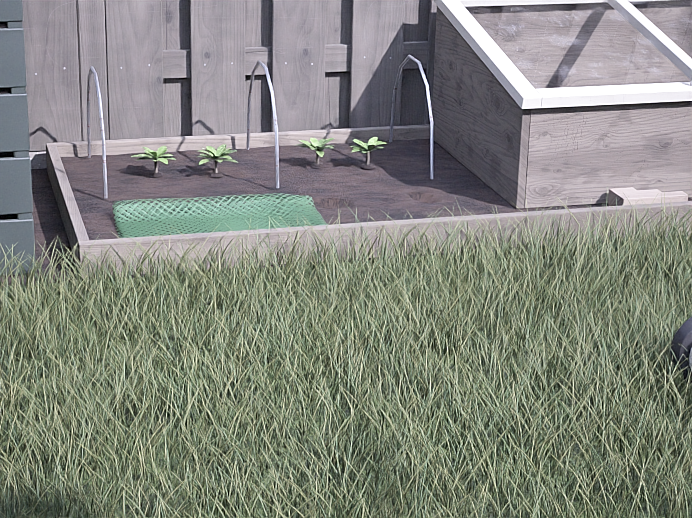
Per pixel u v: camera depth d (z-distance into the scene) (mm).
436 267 3086
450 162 3846
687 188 3595
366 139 4013
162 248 3159
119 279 3035
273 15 3891
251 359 2667
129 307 2903
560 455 2376
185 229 3291
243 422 2460
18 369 2628
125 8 3785
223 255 3200
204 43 3868
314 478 2343
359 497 2170
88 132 3760
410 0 4011
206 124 3940
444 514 2162
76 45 3784
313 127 4020
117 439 2452
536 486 2251
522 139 3439
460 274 3057
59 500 2210
